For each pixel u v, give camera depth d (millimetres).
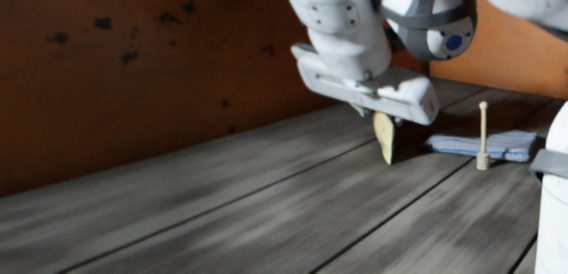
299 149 791
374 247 554
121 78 677
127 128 693
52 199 606
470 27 614
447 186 712
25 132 610
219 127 803
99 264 505
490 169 783
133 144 703
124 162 698
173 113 739
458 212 643
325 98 995
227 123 814
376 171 739
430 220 618
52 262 505
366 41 645
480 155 769
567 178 240
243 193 647
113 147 684
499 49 1248
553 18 166
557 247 267
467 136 860
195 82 758
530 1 159
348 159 771
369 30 641
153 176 672
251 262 517
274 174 703
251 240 552
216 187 656
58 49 621
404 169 754
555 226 266
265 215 602
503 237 594
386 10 597
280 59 882
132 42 681
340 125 909
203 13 753
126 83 683
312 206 629
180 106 746
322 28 606
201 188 651
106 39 657
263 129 856
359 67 667
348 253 541
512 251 567
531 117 1066
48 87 619
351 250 546
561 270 269
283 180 695
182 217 587
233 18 794
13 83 595
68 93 635
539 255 296
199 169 700
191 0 736
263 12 838
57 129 633
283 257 527
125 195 624
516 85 1270
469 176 751
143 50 693
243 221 587
